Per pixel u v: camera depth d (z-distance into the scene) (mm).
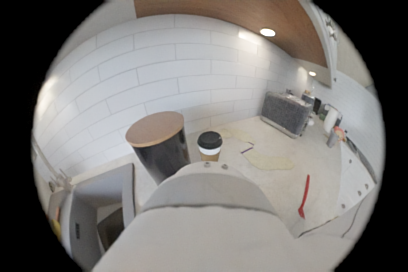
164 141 158
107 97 202
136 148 151
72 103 115
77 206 140
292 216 173
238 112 517
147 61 209
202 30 204
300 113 336
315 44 109
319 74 436
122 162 321
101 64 127
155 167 183
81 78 101
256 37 271
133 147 153
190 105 377
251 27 210
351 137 451
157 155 165
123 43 128
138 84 240
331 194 172
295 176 267
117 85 202
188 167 86
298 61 435
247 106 521
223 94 411
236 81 396
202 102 392
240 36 255
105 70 149
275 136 443
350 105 358
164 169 193
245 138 418
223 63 320
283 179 266
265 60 373
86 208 193
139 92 257
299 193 219
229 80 380
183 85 316
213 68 320
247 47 300
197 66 292
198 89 351
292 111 370
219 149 260
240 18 159
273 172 290
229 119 518
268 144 398
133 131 169
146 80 246
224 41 257
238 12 124
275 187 249
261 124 530
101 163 298
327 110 717
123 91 226
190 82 320
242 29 232
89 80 128
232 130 456
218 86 378
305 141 416
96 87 159
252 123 535
